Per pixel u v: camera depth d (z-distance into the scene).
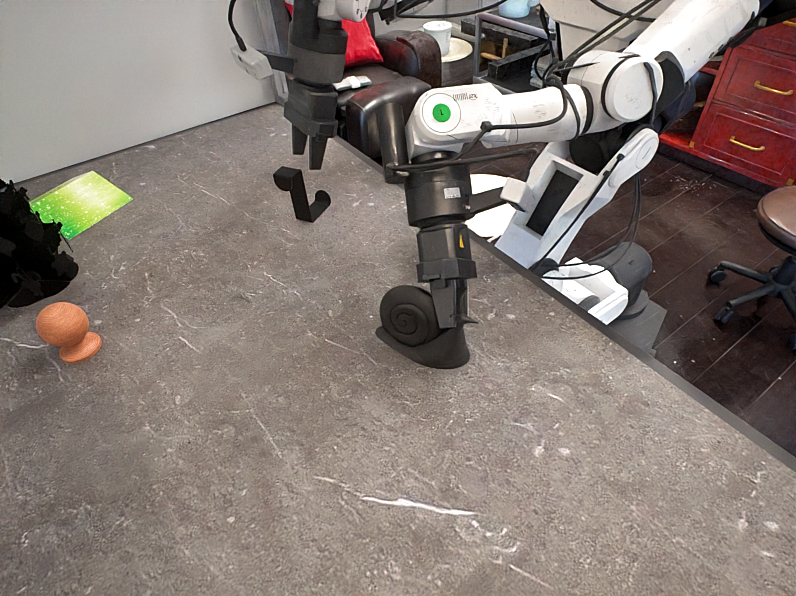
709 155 2.332
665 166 2.460
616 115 0.647
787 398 1.509
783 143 2.070
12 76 0.984
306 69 0.743
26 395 0.674
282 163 1.084
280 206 0.966
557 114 0.655
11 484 0.583
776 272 1.679
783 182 2.135
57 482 0.582
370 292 0.783
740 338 1.680
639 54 0.658
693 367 1.606
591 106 0.665
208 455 0.597
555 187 1.098
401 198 0.965
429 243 0.622
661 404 0.616
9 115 1.015
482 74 2.897
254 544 0.522
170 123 1.203
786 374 1.570
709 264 1.945
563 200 1.084
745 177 2.282
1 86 0.983
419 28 3.884
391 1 0.901
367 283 0.798
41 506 0.562
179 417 0.637
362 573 0.497
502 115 0.624
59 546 0.530
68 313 0.674
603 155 1.020
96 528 0.542
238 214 0.954
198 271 0.840
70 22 0.990
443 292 0.625
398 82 2.516
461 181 0.625
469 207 0.631
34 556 0.524
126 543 0.529
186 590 0.494
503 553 0.504
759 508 0.523
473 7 3.705
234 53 0.728
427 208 0.621
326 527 0.531
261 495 0.559
